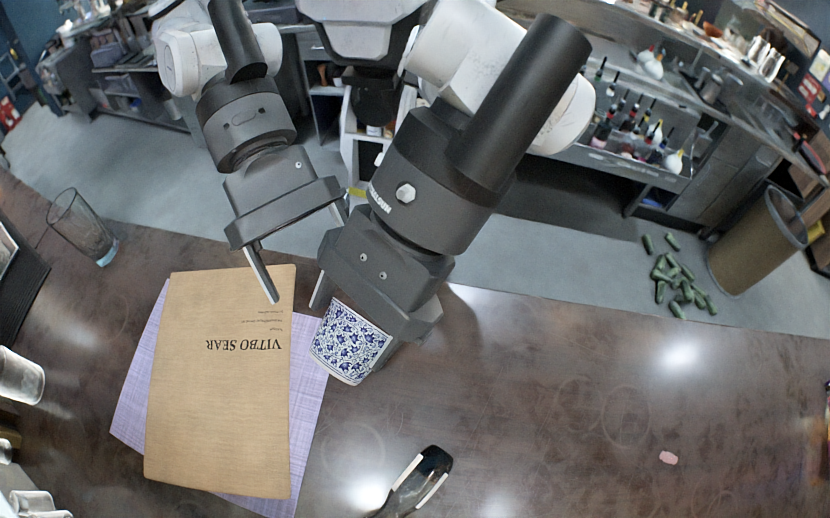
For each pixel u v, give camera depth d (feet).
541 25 0.421
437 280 0.773
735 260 4.549
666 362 1.205
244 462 1.003
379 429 1.112
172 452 0.985
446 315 1.345
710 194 4.606
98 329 1.242
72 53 6.301
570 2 4.133
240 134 0.830
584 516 0.906
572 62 0.428
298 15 3.877
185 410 1.082
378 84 2.249
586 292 5.077
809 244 5.835
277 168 0.925
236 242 0.905
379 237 0.775
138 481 0.907
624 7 3.618
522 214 5.891
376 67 2.152
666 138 3.494
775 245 3.583
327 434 1.096
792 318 4.572
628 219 5.917
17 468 0.719
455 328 1.316
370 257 0.814
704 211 4.998
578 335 1.293
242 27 0.747
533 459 1.043
